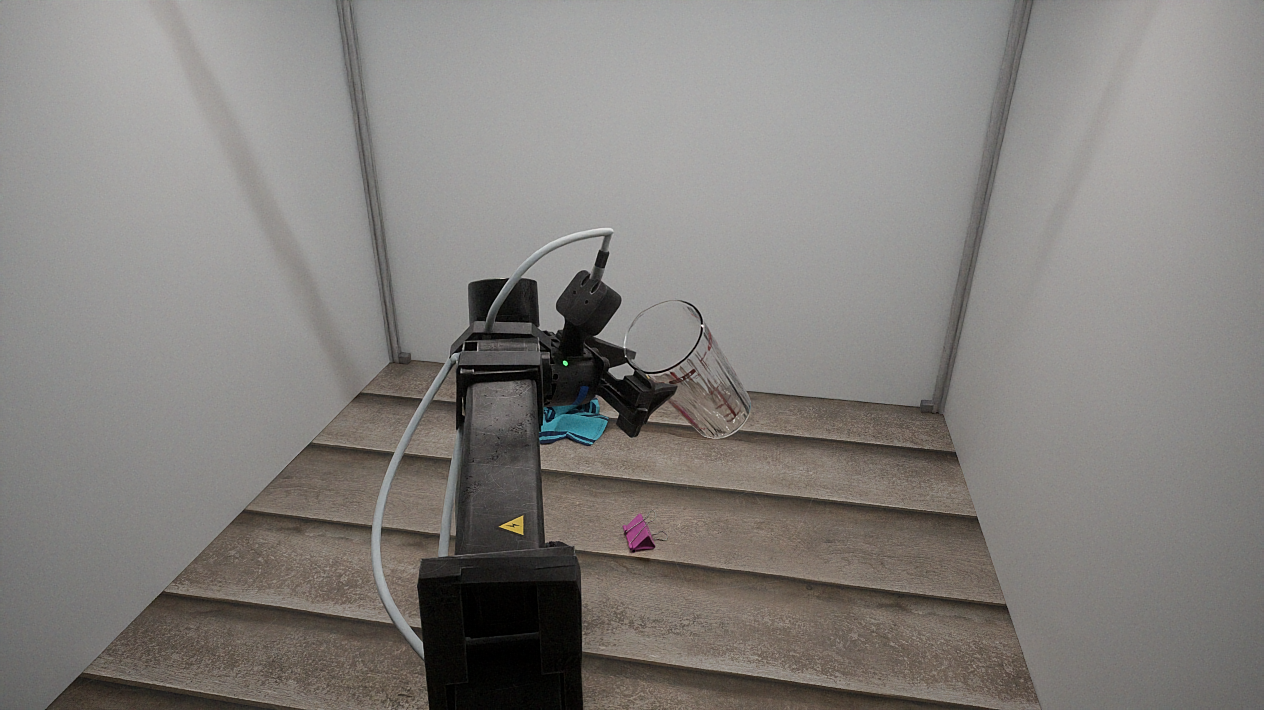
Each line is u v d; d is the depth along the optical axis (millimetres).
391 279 1563
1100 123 874
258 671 928
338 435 1382
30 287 815
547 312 1537
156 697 894
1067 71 989
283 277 1243
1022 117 1154
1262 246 570
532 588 485
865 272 1396
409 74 1374
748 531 1165
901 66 1239
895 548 1136
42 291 829
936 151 1286
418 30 1338
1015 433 1063
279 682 914
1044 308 996
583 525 1172
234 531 1150
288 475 1275
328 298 1377
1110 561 760
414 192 1471
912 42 1221
